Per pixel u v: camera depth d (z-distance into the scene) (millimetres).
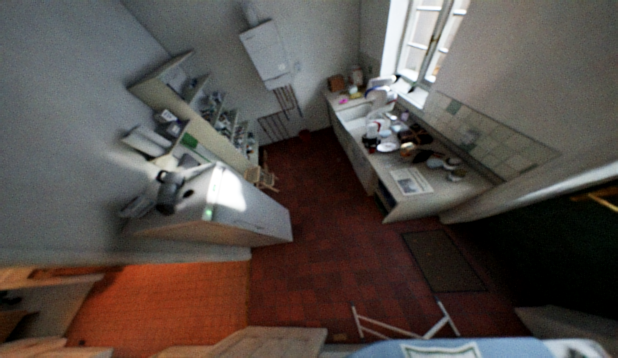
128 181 1086
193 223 854
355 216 1990
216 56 2012
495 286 1306
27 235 674
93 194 904
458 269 1427
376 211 1953
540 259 1134
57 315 2366
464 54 929
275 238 1621
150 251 1065
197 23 1730
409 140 1345
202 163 1831
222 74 2203
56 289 2692
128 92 1302
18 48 831
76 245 786
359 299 1500
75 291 2547
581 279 969
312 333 1357
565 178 707
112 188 993
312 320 1505
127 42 1455
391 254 1642
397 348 727
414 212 1481
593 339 807
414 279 1474
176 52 1935
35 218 706
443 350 686
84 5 1214
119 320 2046
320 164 2703
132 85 1356
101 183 953
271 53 1842
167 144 1296
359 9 1763
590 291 949
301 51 2058
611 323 873
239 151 2326
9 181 678
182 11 1641
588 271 927
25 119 773
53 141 833
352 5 1729
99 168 968
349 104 2042
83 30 1148
